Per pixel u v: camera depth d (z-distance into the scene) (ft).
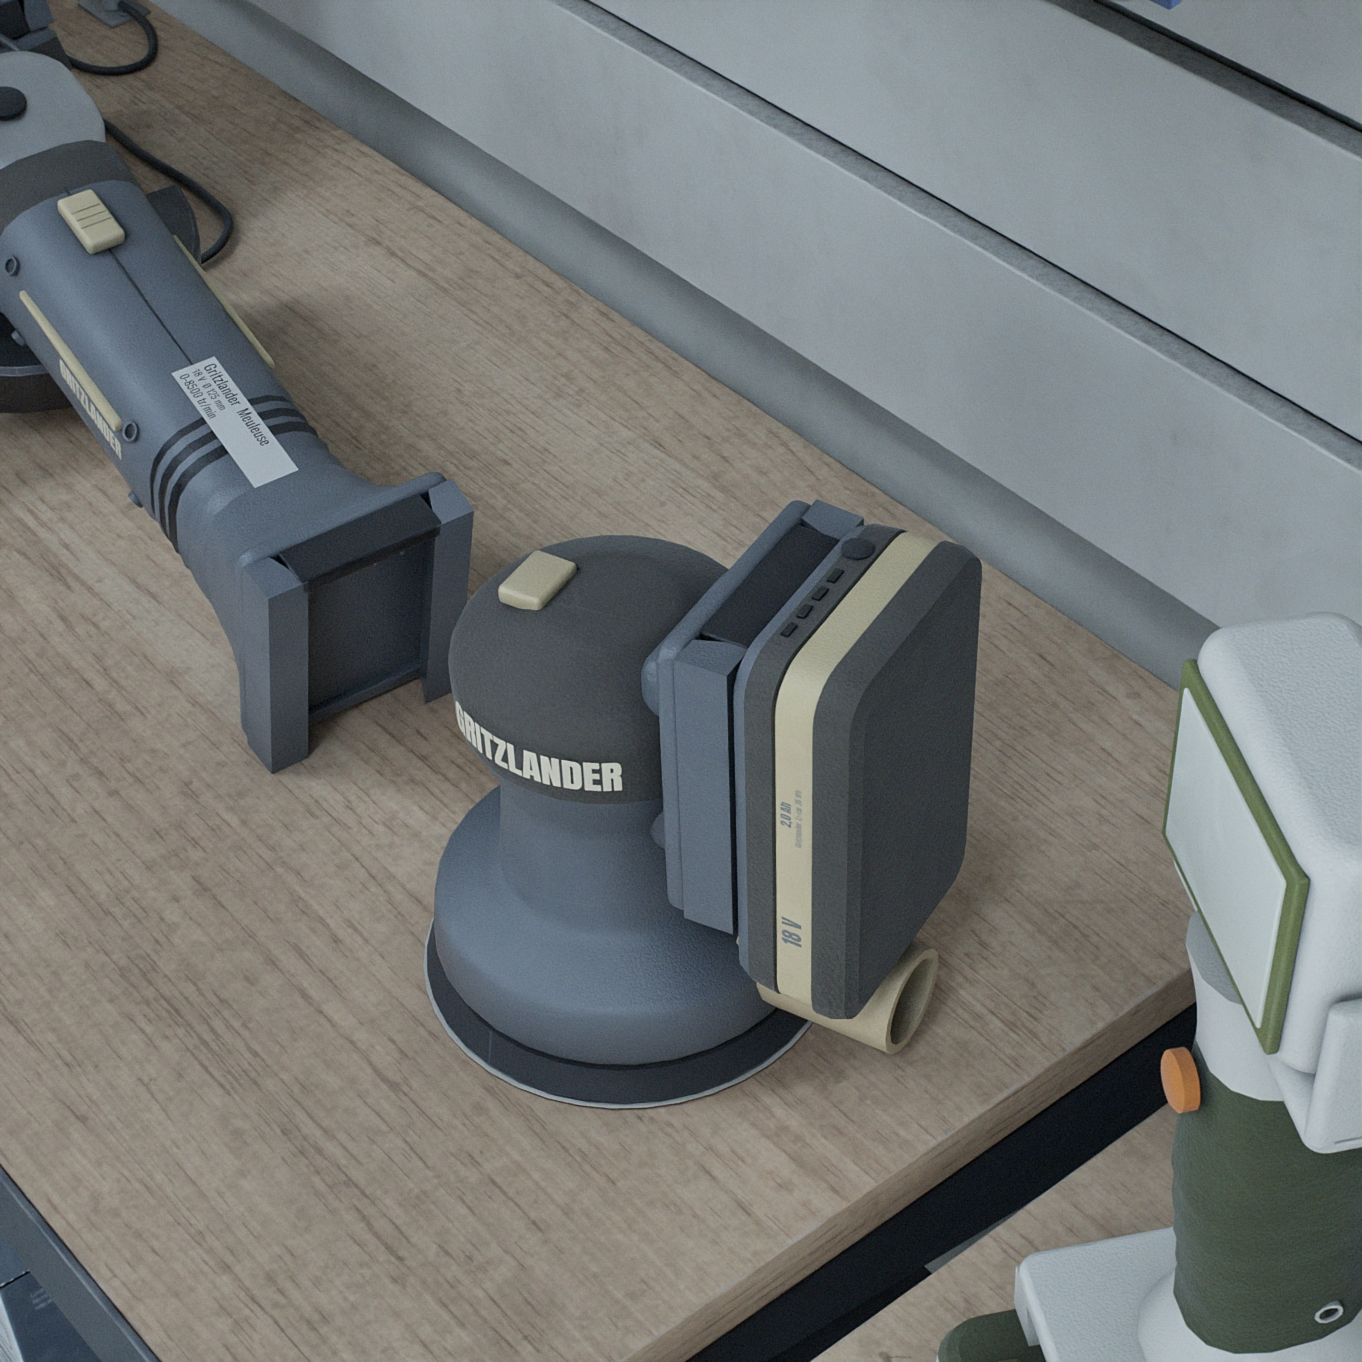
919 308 3.071
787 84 3.072
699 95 3.219
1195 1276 2.050
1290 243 2.559
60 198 3.121
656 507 3.279
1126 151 2.680
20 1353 3.374
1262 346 2.655
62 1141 2.587
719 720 2.264
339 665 2.960
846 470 3.321
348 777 2.948
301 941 2.771
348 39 3.839
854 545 2.308
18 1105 2.621
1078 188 2.763
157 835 2.891
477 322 3.582
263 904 2.811
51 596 3.192
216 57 4.140
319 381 3.495
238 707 3.037
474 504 3.295
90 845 2.883
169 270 3.083
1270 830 1.669
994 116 2.814
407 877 2.833
